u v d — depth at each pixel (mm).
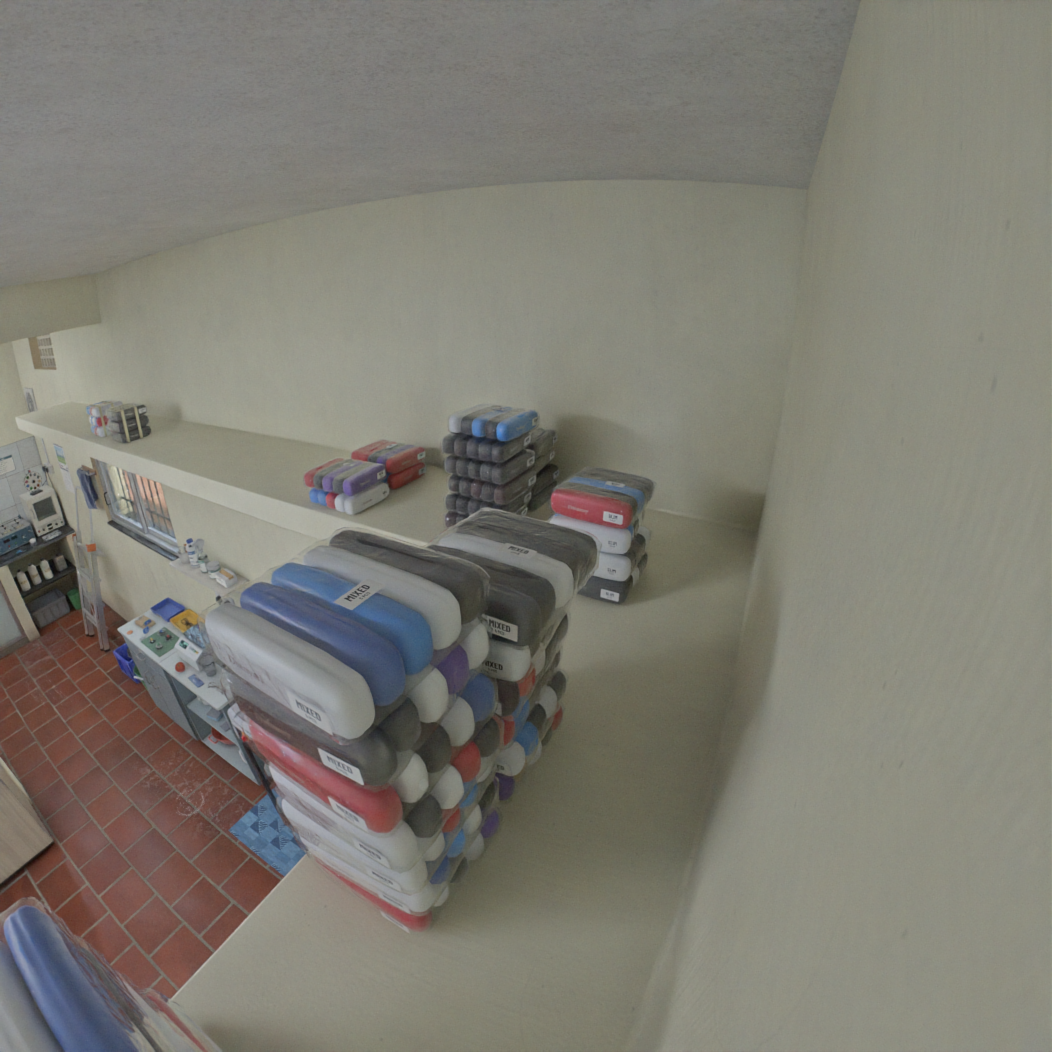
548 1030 346
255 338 1820
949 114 116
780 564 548
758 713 407
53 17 216
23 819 1873
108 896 1903
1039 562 68
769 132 614
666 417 1284
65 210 804
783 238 992
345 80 480
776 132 608
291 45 372
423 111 620
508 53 436
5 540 3436
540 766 646
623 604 993
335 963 390
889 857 91
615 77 491
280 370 1820
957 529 107
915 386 158
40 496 3725
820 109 488
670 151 800
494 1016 357
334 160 858
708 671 816
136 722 3064
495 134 752
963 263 114
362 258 1476
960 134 109
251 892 2136
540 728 613
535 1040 337
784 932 137
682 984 265
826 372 420
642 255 1146
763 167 816
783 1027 100
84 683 3309
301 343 1721
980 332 103
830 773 160
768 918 162
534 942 428
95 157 554
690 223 1067
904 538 148
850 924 95
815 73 396
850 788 135
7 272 1410
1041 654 61
